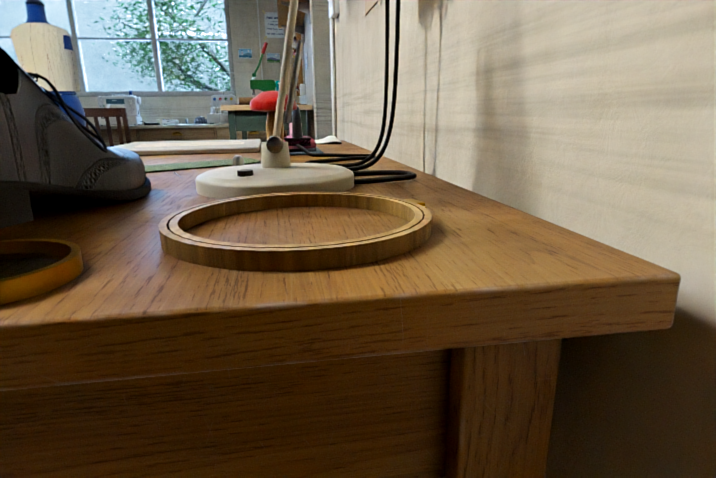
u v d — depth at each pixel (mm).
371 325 200
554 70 349
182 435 260
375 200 369
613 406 304
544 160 369
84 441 252
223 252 232
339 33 1543
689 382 244
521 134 402
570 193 337
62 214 372
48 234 308
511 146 421
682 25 237
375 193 453
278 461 275
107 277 224
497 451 275
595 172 309
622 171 284
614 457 306
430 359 274
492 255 251
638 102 269
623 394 294
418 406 281
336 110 1735
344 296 197
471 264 237
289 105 480
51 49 2708
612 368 303
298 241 284
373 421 279
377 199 367
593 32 303
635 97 271
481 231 303
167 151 933
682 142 240
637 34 266
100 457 256
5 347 177
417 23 682
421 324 204
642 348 276
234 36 4893
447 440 291
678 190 244
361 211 370
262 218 349
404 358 271
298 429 272
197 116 5044
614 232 294
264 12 4876
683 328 246
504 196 440
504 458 277
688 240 240
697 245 235
